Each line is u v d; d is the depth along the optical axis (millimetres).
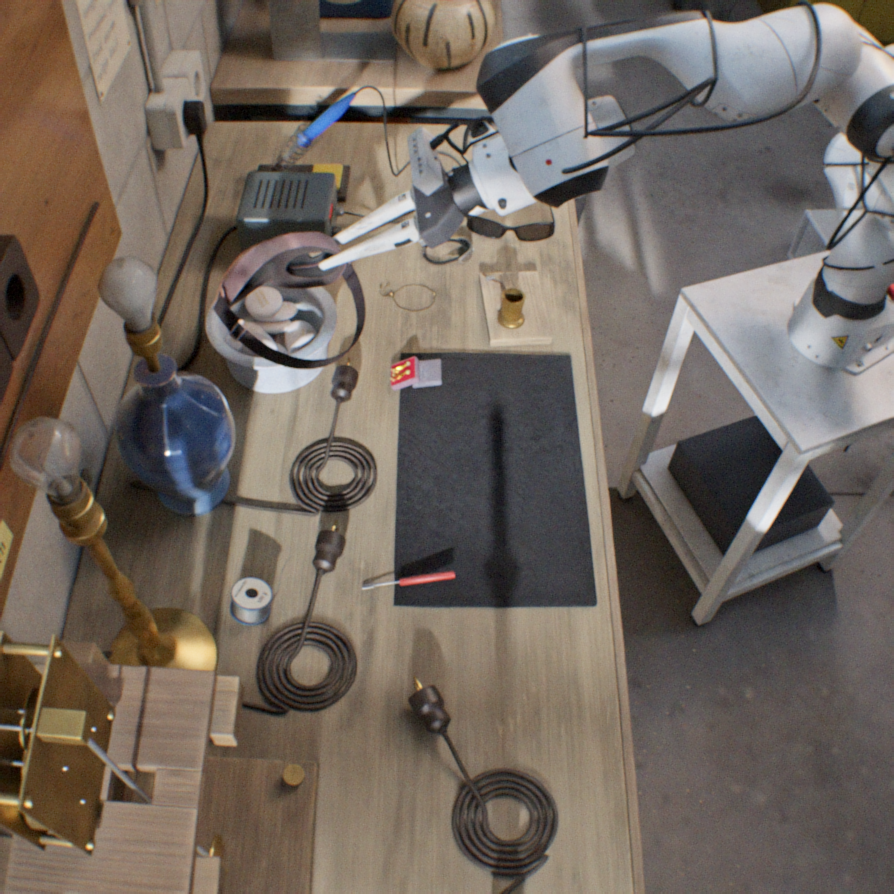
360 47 1693
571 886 891
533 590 1088
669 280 2585
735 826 1697
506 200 1035
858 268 1357
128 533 1104
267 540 1111
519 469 1189
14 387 837
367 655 1031
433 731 964
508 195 1030
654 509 1976
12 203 804
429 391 1257
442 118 1693
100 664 588
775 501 1531
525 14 3468
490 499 1160
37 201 861
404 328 1329
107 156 1112
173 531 1110
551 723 996
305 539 1115
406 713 994
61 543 1022
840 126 1004
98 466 1145
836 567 2056
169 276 1371
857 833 1691
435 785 948
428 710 966
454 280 1394
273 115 1678
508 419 1236
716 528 1879
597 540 1138
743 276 1633
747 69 898
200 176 1518
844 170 1291
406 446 1200
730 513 1830
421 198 1076
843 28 898
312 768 915
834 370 1510
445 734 960
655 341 2440
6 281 711
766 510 1554
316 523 1130
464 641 1049
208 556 1093
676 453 1950
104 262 1072
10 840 523
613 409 2293
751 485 1873
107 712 555
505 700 1009
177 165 1437
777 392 1473
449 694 1010
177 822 531
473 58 1638
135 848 519
